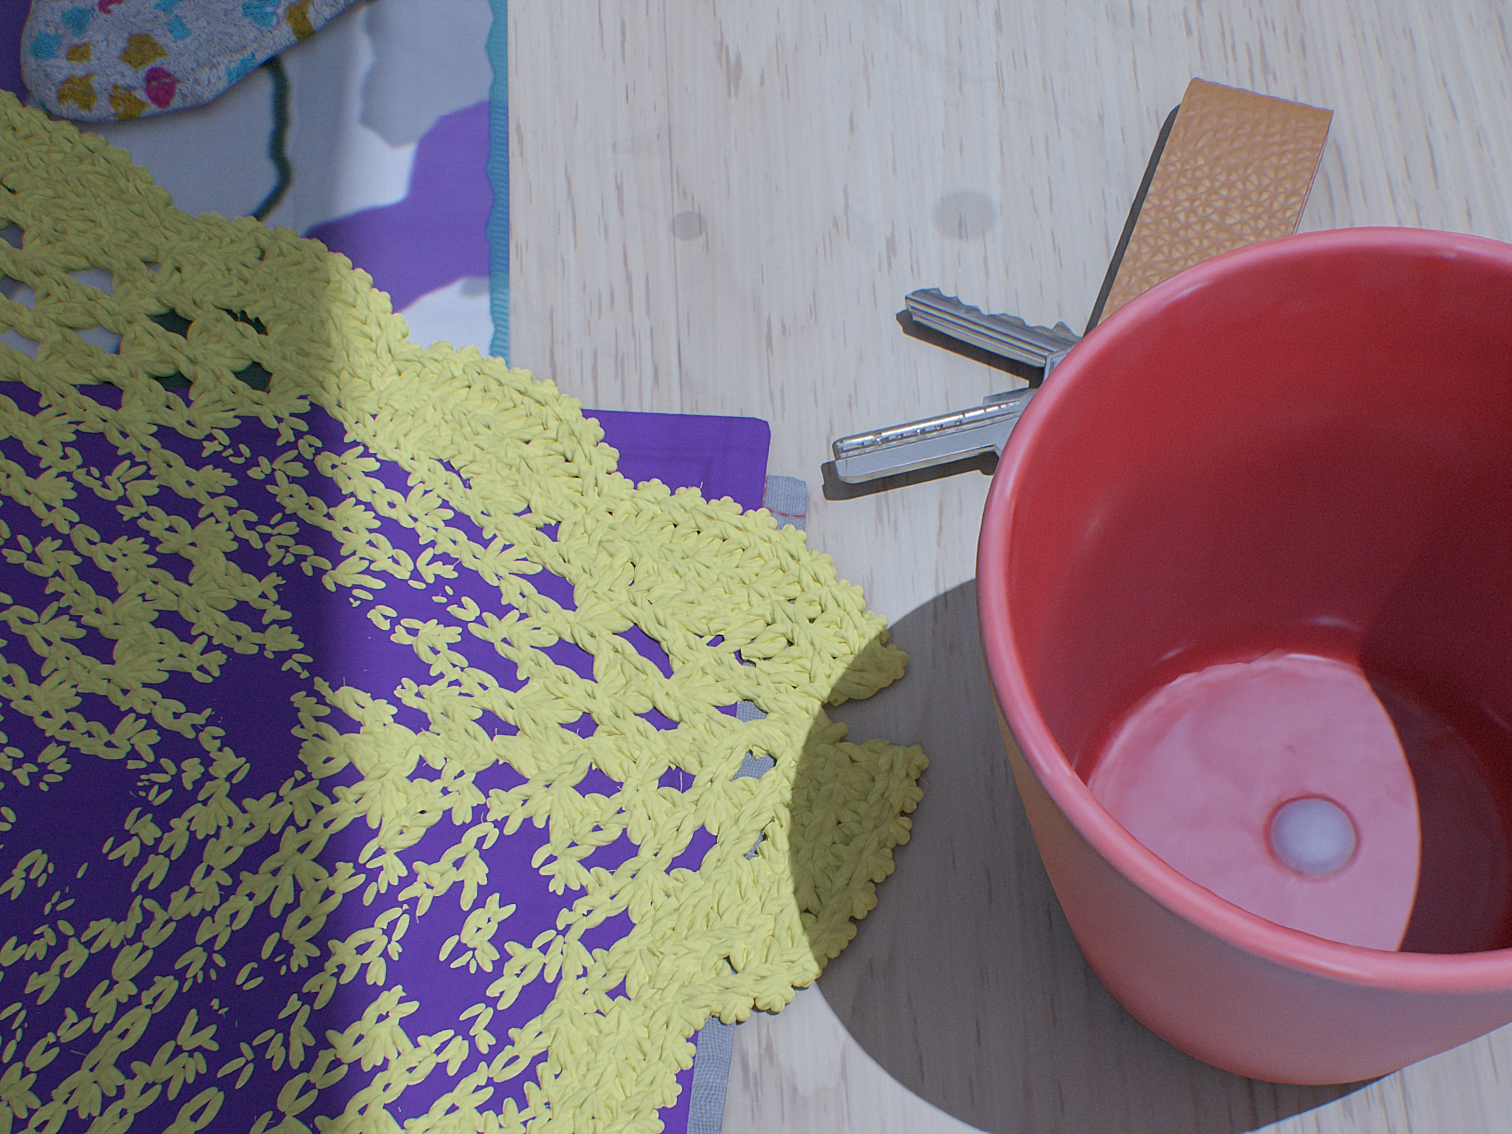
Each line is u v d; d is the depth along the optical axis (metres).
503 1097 0.343
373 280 0.420
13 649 0.387
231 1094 0.346
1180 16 0.433
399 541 0.390
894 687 0.373
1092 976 0.347
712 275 0.414
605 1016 0.348
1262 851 0.345
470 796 0.366
